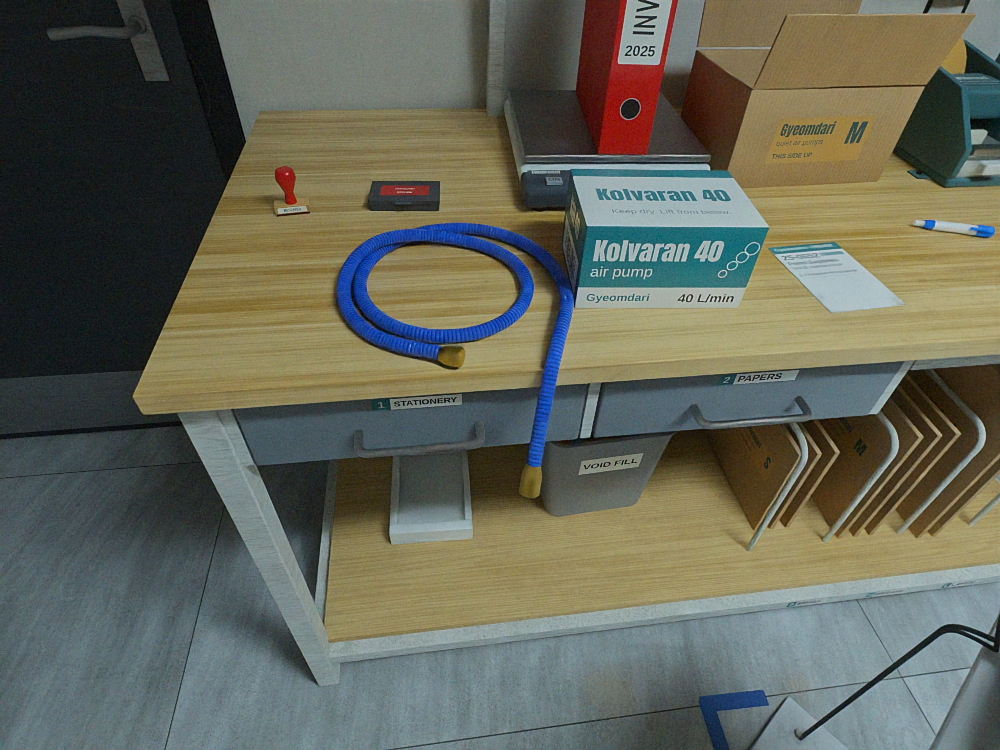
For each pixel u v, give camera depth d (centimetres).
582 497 127.2
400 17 104.9
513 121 101.1
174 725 114.0
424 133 105.9
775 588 122.4
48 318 137.7
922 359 69.1
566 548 126.6
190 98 109.6
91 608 129.8
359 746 112.5
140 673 120.5
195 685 119.2
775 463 120.8
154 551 140.1
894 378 74.8
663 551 126.9
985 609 136.6
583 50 99.4
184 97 109.3
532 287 70.2
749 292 73.2
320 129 105.6
